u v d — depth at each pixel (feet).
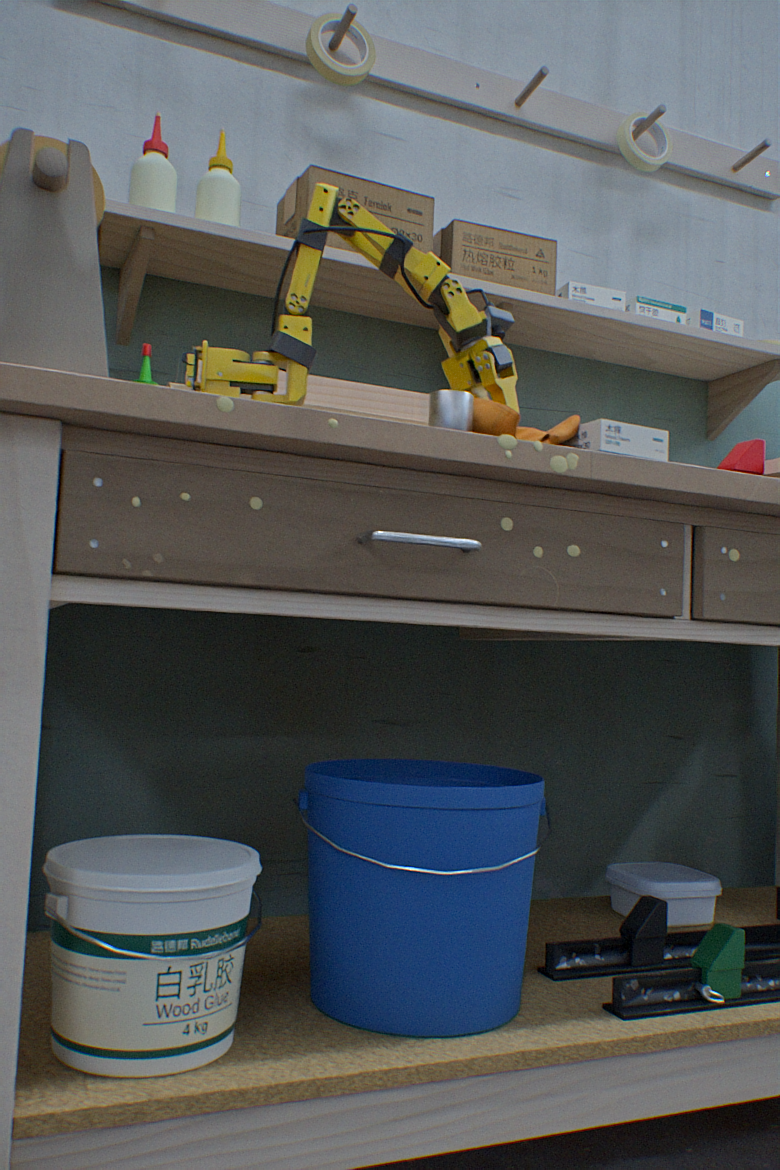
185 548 2.845
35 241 2.687
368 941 3.314
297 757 4.989
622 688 5.792
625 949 4.152
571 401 5.754
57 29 4.704
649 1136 4.126
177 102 4.917
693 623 3.631
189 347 4.877
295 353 3.335
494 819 3.339
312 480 3.009
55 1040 2.979
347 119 5.280
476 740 5.395
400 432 2.982
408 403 4.207
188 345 4.876
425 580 3.143
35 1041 3.101
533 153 5.738
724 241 6.276
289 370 3.351
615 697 5.770
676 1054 3.463
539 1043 3.274
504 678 5.484
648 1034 3.403
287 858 4.941
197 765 4.788
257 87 5.087
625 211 5.979
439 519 3.174
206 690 4.824
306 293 3.359
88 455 2.752
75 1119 2.659
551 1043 3.279
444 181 5.494
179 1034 2.904
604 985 3.906
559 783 5.589
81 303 2.727
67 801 4.544
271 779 4.930
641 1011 3.569
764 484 3.541
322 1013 3.459
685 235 6.153
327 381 4.066
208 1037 2.973
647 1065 3.413
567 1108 3.279
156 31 4.893
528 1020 3.482
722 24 6.363
